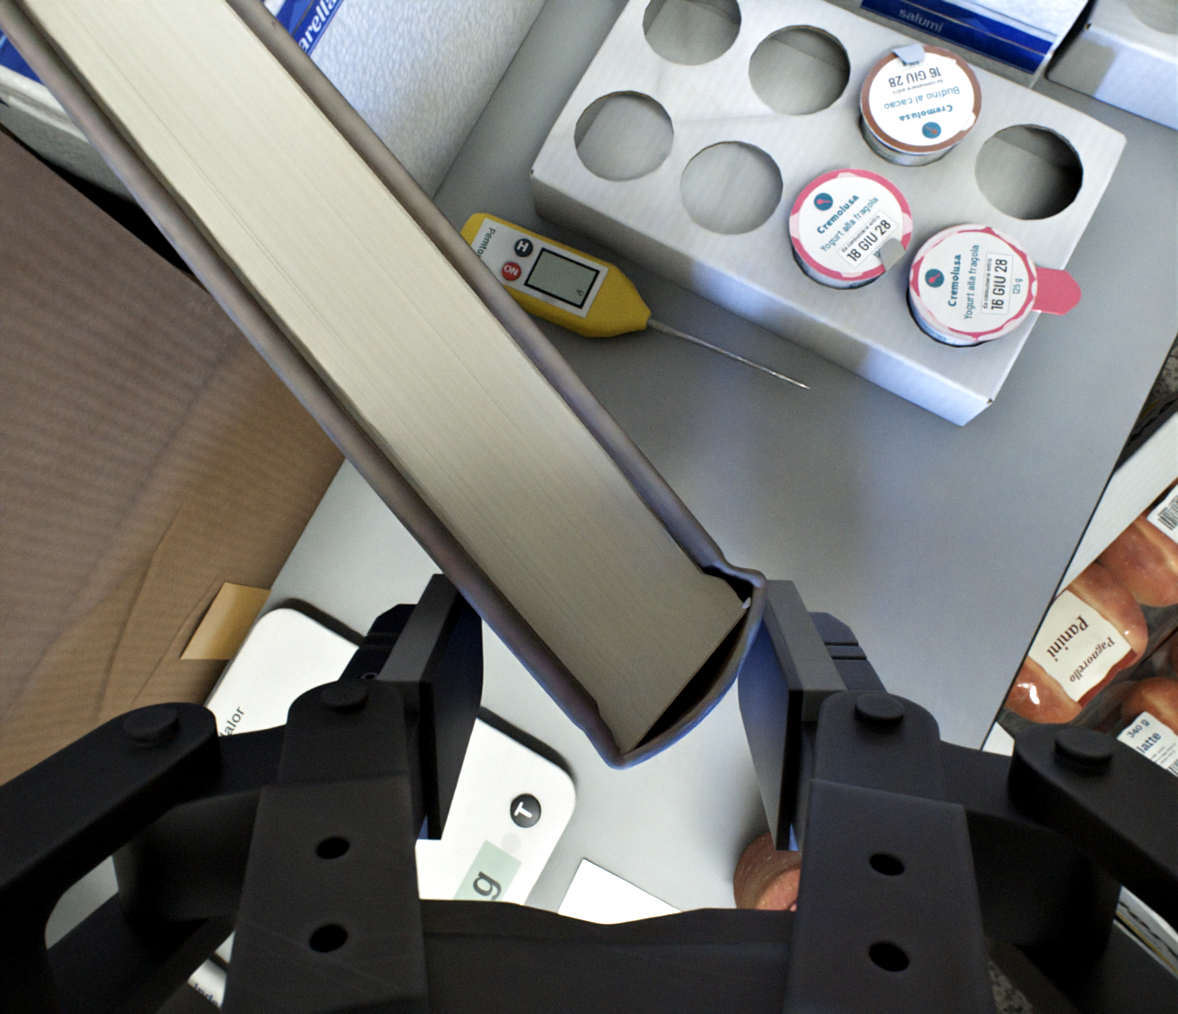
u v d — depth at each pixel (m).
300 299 0.121
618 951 0.064
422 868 0.498
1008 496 0.520
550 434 0.121
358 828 0.068
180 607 0.463
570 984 0.061
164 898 0.089
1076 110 0.503
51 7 0.125
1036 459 0.522
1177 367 1.252
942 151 0.499
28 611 0.352
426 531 0.114
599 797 0.513
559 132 0.528
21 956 0.071
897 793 0.080
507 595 0.117
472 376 0.121
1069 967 0.086
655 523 0.120
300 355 0.117
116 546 0.388
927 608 0.514
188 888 0.089
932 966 0.055
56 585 0.360
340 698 0.093
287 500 0.513
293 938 0.057
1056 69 0.547
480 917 0.068
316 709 0.094
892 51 0.517
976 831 0.086
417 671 0.104
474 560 0.115
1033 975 0.087
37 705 0.390
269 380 0.436
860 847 0.066
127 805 0.080
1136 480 0.946
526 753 0.503
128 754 0.086
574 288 0.540
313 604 0.546
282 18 0.381
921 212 0.500
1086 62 0.533
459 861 0.496
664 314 0.556
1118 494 0.945
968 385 0.482
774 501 0.531
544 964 0.063
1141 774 0.083
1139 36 0.507
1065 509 0.516
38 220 0.270
